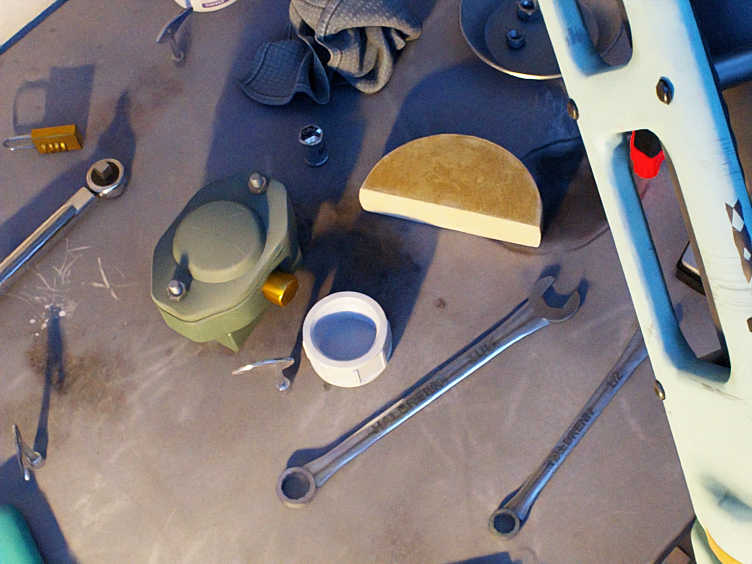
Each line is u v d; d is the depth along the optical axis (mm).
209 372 925
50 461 907
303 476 880
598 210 948
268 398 910
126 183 1002
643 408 873
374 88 1011
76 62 1074
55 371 940
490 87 1011
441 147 955
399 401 891
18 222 1005
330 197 981
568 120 988
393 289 938
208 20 1078
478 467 868
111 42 1080
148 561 864
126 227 991
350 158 995
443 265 942
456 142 956
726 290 282
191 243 881
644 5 271
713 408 312
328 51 1002
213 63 1055
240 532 866
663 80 274
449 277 937
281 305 894
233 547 862
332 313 909
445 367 900
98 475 897
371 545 852
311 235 967
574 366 894
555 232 944
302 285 949
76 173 1020
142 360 935
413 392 893
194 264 874
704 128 271
